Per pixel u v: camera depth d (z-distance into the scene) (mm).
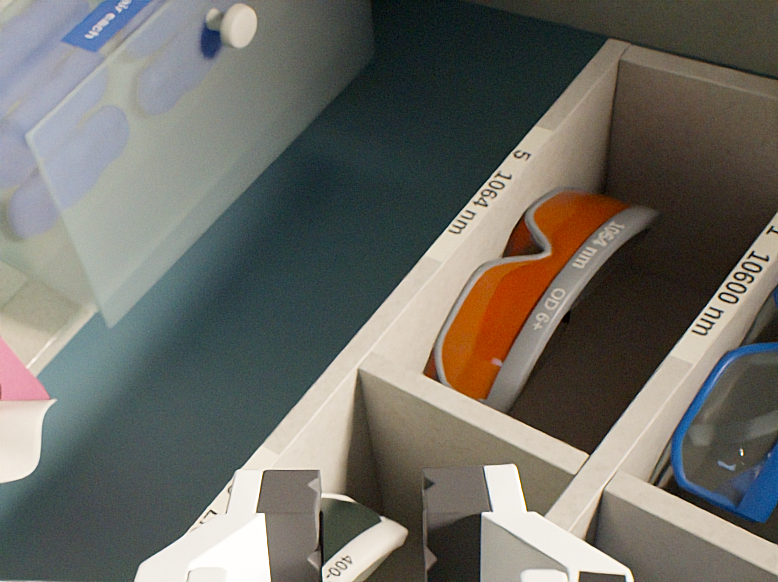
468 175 778
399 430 545
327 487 568
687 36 759
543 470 475
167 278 820
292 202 820
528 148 557
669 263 661
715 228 615
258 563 174
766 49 726
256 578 174
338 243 784
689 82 553
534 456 471
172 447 738
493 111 802
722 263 631
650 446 482
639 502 444
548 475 475
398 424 540
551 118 563
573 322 679
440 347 574
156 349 787
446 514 164
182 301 803
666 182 614
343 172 819
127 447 750
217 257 815
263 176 844
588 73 571
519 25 840
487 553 164
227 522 171
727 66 754
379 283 753
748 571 424
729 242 616
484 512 162
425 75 844
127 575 697
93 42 622
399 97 841
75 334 821
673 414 484
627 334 662
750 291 476
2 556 736
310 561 175
